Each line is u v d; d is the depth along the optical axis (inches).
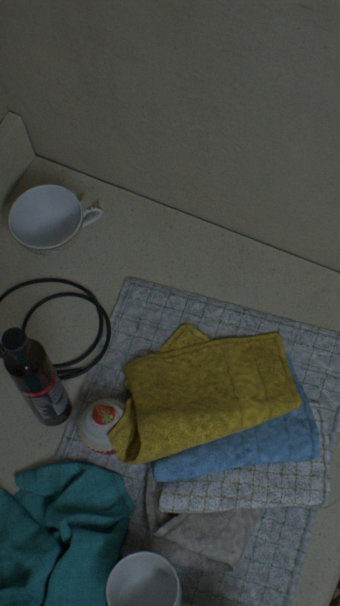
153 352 54.39
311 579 49.03
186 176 54.86
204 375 52.48
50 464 51.31
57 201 57.63
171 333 54.86
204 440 49.37
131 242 57.61
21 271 56.96
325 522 50.24
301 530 49.95
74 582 48.02
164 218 58.25
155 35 45.13
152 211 58.48
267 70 43.76
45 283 56.58
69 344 54.89
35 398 48.86
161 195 58.04
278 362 53.17
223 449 49.53
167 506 48.63
